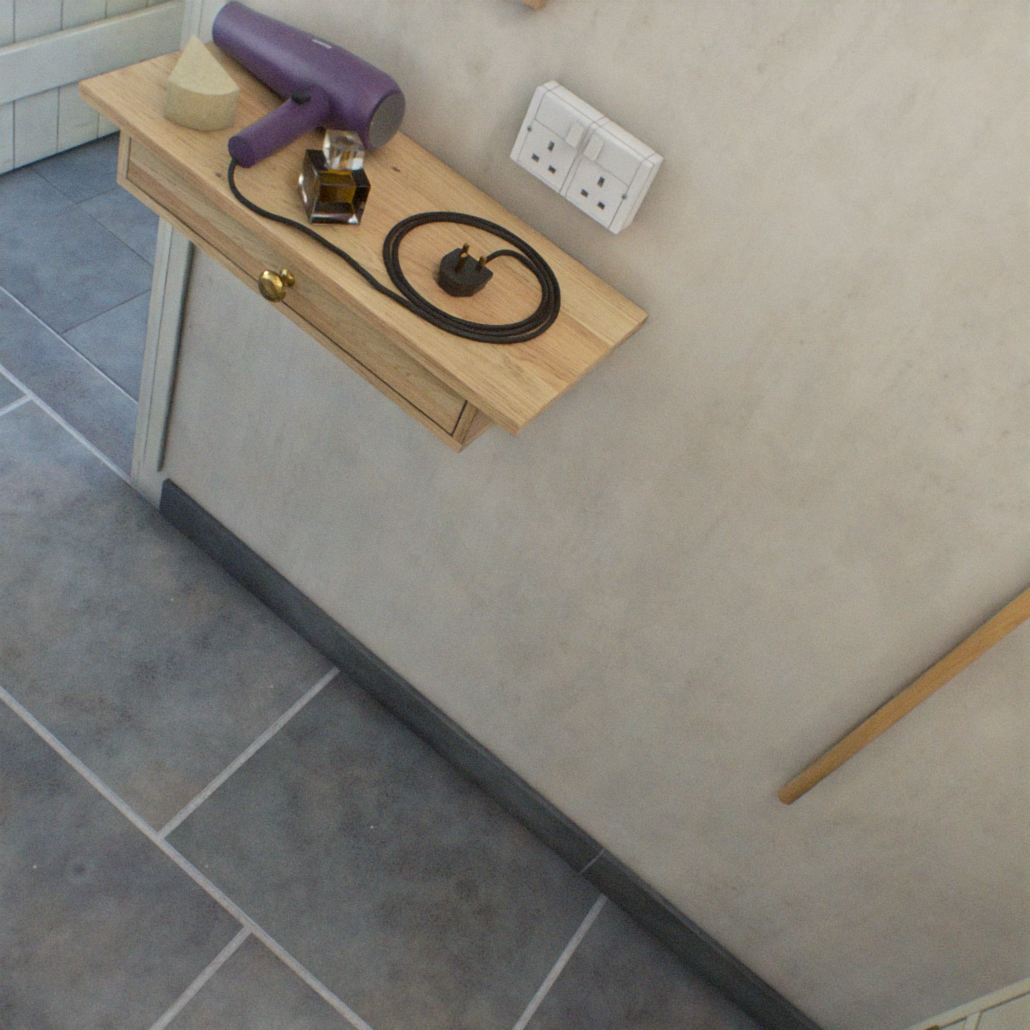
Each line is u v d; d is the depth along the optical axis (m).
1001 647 1.159
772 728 1.422
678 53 1.016
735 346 1.151
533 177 1.181
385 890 1.723
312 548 1.807
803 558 1.248
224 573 1.983
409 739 1.903
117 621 1.851
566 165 1.108
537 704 1.684
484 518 1.524
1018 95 0.873
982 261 0.960
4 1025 1.428
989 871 1.339
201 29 1.321
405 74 1.203
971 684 1.207
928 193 0.956
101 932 1.542
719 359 1.171
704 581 1.353
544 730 1.710
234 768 1.765
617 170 1.078
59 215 2.404
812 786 1.382
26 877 1.553
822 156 0.992
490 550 1.553
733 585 1.330
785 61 0.965
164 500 1.973
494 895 1.779
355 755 1.850
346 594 1.823
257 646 1.914
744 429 1.200
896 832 1.394
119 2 2.360
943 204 0.953
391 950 1.668
